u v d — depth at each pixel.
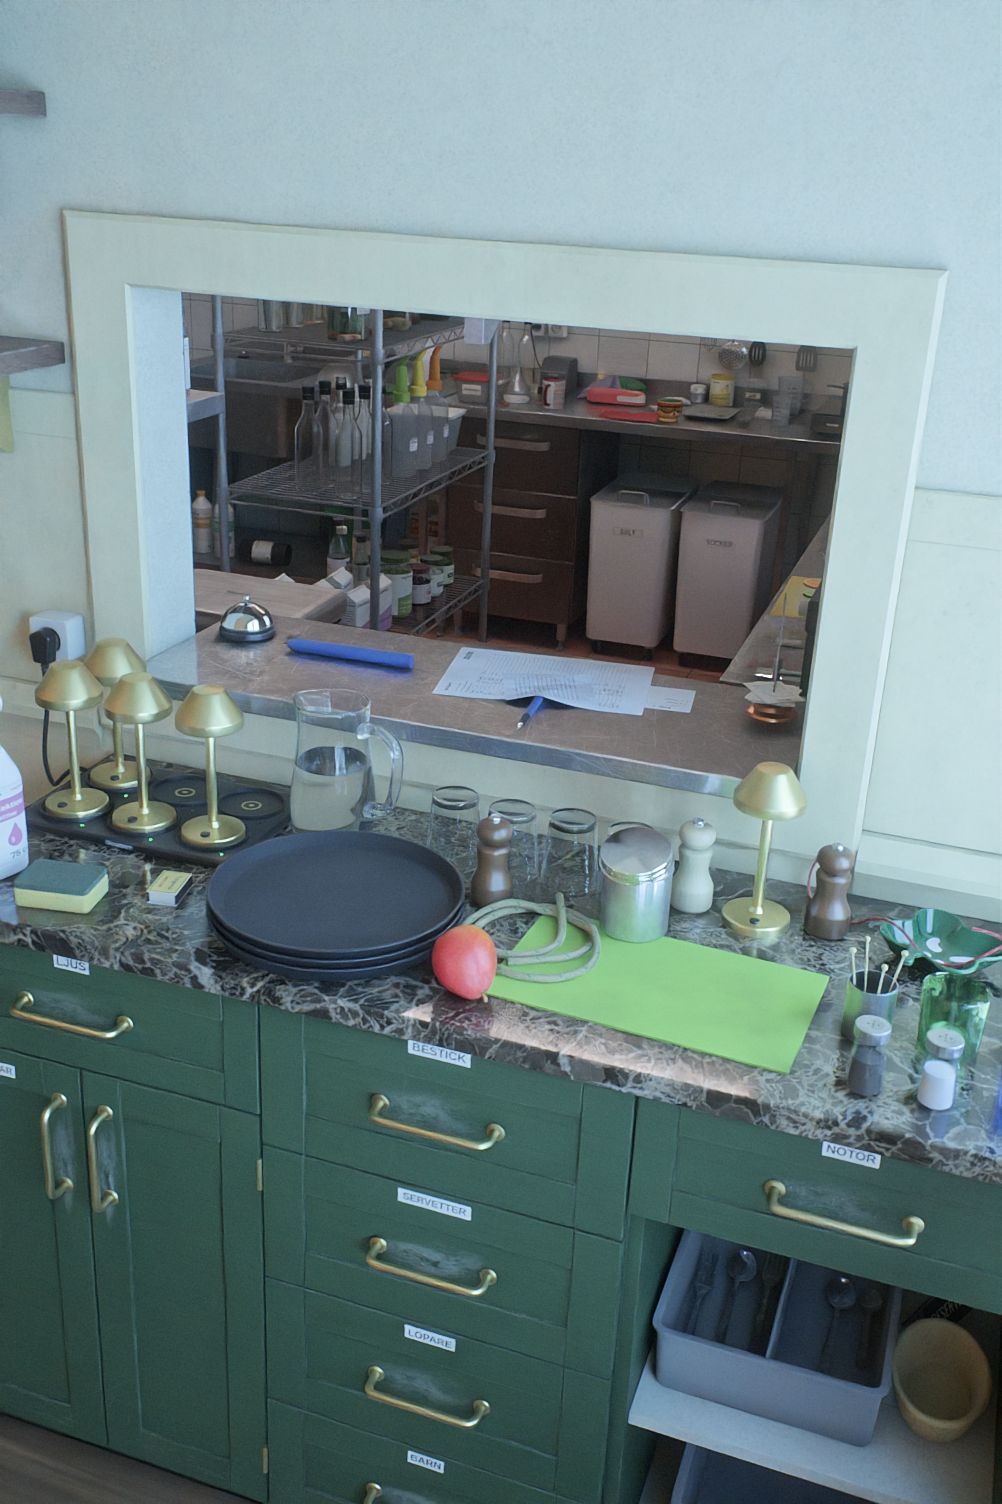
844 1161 1.513
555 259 1.759
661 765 1.879
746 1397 1.769
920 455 1.716
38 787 2.335
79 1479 2.143
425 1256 1.760
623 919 1.767
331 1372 1.883
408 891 1.818
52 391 2.078
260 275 1.899
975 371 1.664
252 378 6.159
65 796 2.031
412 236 1.811
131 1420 2.043
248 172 1.869
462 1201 1.705
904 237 1.641
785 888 1.931
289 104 1.821
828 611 1.805
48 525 2.153
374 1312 1.815
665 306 1.741
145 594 2.138
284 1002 1.664
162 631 2.195
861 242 1.657
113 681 2.023
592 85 1.695
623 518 5.347
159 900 1.822
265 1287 1.864
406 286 1.839
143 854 1.944
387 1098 1.694
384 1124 1.657
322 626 2.341
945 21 1.557
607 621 5.518
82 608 2.185
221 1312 1.913
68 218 1.955
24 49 1.913
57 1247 1.976
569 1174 1.644
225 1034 1.738
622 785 1.980
